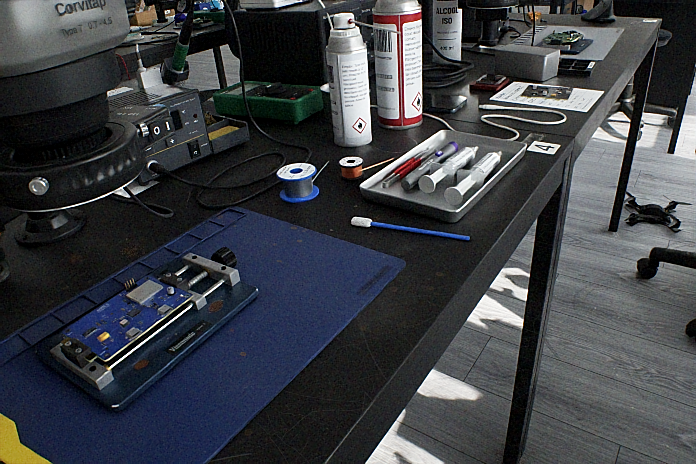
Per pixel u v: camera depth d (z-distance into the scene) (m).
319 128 0.810
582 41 1.188
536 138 0.708
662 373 1.243
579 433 1.119
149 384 0.352
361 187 0.573
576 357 1.317
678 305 1.453
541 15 1.613
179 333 0.391
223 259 0.457
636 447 1.074
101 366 0.353
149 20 2.164
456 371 1.311
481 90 0.927
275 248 0.503
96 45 0.278
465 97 0.869
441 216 0.524
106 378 0.348
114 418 0.333
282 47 0.932
